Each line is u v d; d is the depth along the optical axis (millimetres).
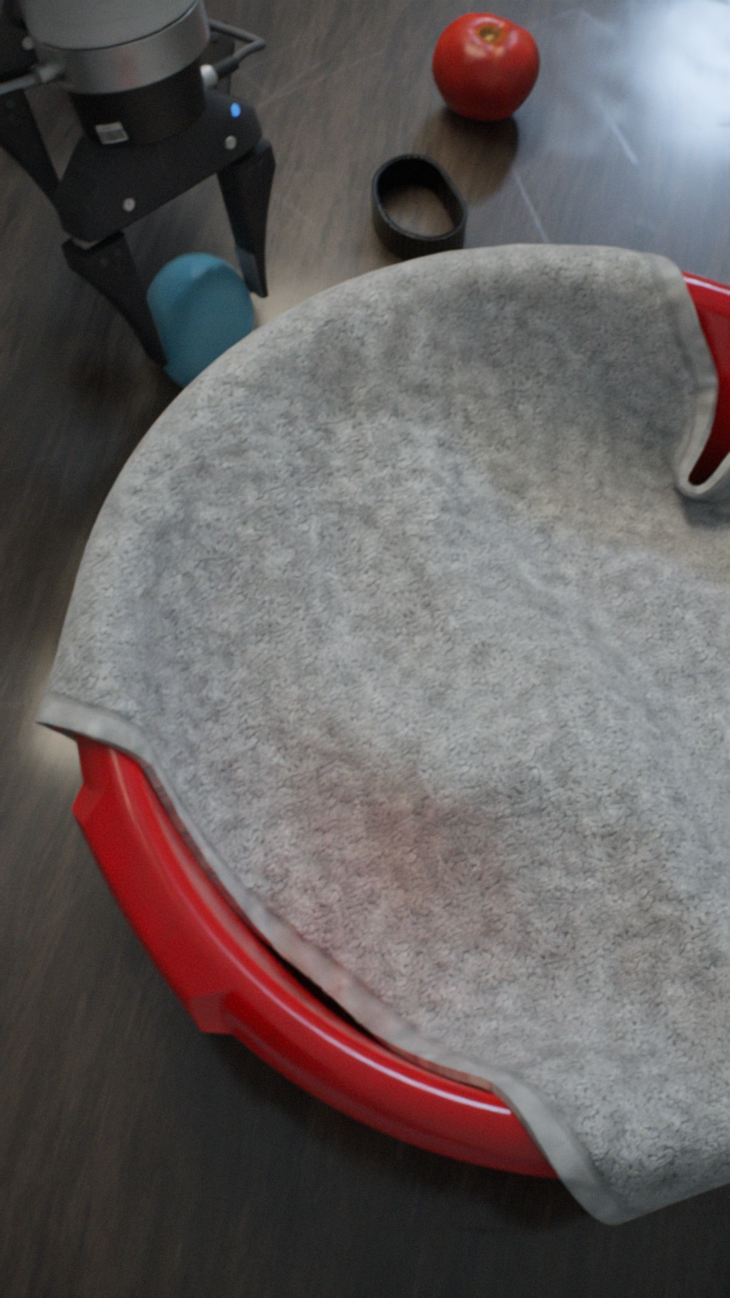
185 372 687
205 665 546
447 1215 541
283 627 560
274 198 786
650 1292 530
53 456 703
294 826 546
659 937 480
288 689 553
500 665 541
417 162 776
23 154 662
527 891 502
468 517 587
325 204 785
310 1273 531
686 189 794
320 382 572
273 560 561
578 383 618
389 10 860
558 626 559
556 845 501
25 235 770
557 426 625
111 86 559
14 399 719
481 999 496
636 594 589
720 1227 541
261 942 542
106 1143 552
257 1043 443
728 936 467
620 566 599
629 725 524
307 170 797
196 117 595
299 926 536
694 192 793
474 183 794
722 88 833
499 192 791
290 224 777
